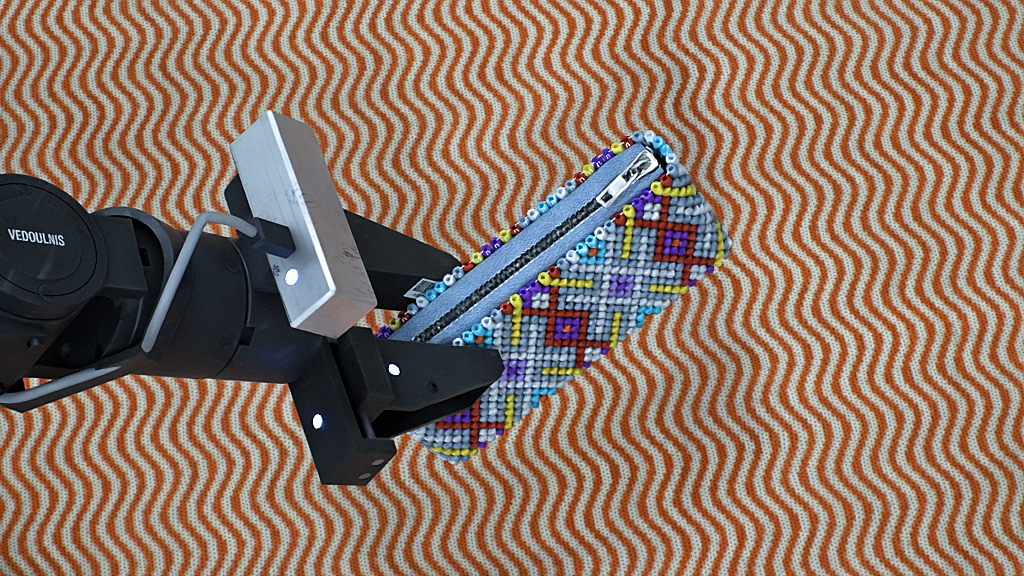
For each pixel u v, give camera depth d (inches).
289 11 44.36
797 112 42.63
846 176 41.97
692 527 39.16
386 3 44.30
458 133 42.91
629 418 40.13
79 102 43.76
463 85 43.37
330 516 39.68
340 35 44.04
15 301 28.79
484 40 43.78
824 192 41.85
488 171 42.51
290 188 31.18
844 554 38.77
